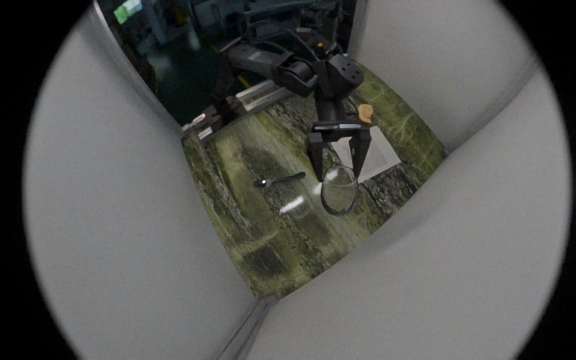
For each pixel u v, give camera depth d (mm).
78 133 108
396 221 529
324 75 269
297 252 611
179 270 290
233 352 203
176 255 312
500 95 265
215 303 330
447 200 313
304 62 319
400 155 727
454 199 282
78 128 107
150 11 1466
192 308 247
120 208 201
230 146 742
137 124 363
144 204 286
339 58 253
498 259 75
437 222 275
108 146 206
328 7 378
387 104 824
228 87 538
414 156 727
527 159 82
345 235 627
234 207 660
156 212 320
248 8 1287
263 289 569
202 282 342
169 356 113
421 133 772
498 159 186
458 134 617
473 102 434
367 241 579
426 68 569
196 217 533
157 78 2152
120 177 229
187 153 738
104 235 137
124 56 247
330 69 257
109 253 133
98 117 172
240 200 668
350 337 161
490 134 302
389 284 226
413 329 106
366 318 182
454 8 178
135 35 3412
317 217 648
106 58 169
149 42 3334
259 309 438
